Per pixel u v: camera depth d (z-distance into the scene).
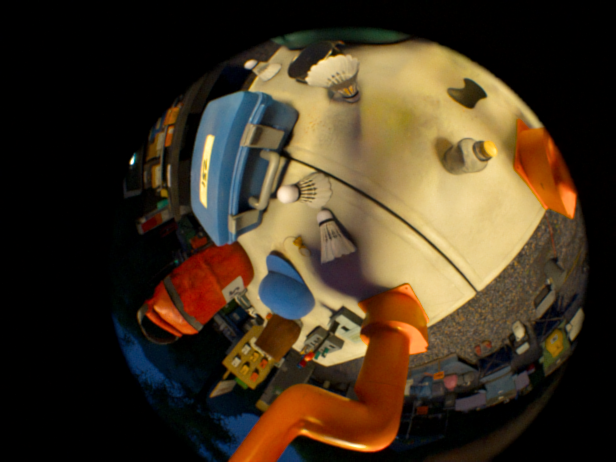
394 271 0.248
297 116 0.134
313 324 0.456
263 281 0.310
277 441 0.052
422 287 0.244
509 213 0.111
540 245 0.374
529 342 0.517
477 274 0.188
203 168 0.107
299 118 0.141
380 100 0.099
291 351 3.426
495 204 0.120
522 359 0.922
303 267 0.320
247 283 0.404
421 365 1.742
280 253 0.324
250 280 0.417
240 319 2.881
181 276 0.183
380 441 0.071
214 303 0.273
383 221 0.208
